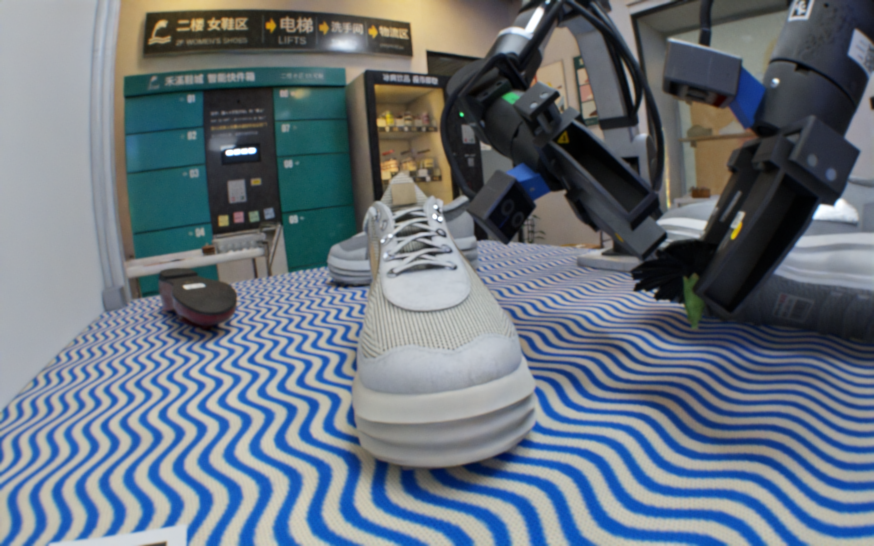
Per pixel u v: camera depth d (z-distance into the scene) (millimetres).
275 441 206
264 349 362
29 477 134
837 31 114
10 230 261
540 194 313
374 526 140
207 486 160
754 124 170
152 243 2040
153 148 1997
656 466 152
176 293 408
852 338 206
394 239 254
